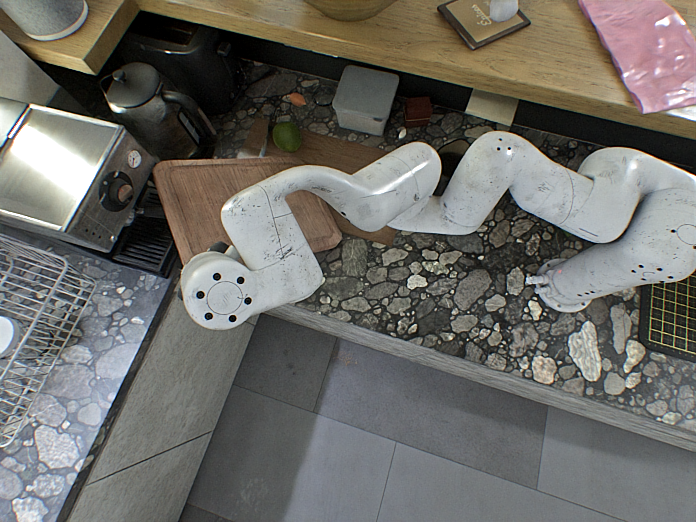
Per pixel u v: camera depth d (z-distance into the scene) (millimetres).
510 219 844
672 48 643
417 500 1444
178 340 947
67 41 678
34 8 617
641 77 629
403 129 910
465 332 765
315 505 1443
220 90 877
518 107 873
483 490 1451
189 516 1438
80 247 696
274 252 367
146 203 817
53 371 752
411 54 656
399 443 1509
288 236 373
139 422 878
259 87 975
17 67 680
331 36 672
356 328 967
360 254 822
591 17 667
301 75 986
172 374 968
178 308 900
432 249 824
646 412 711
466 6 674
